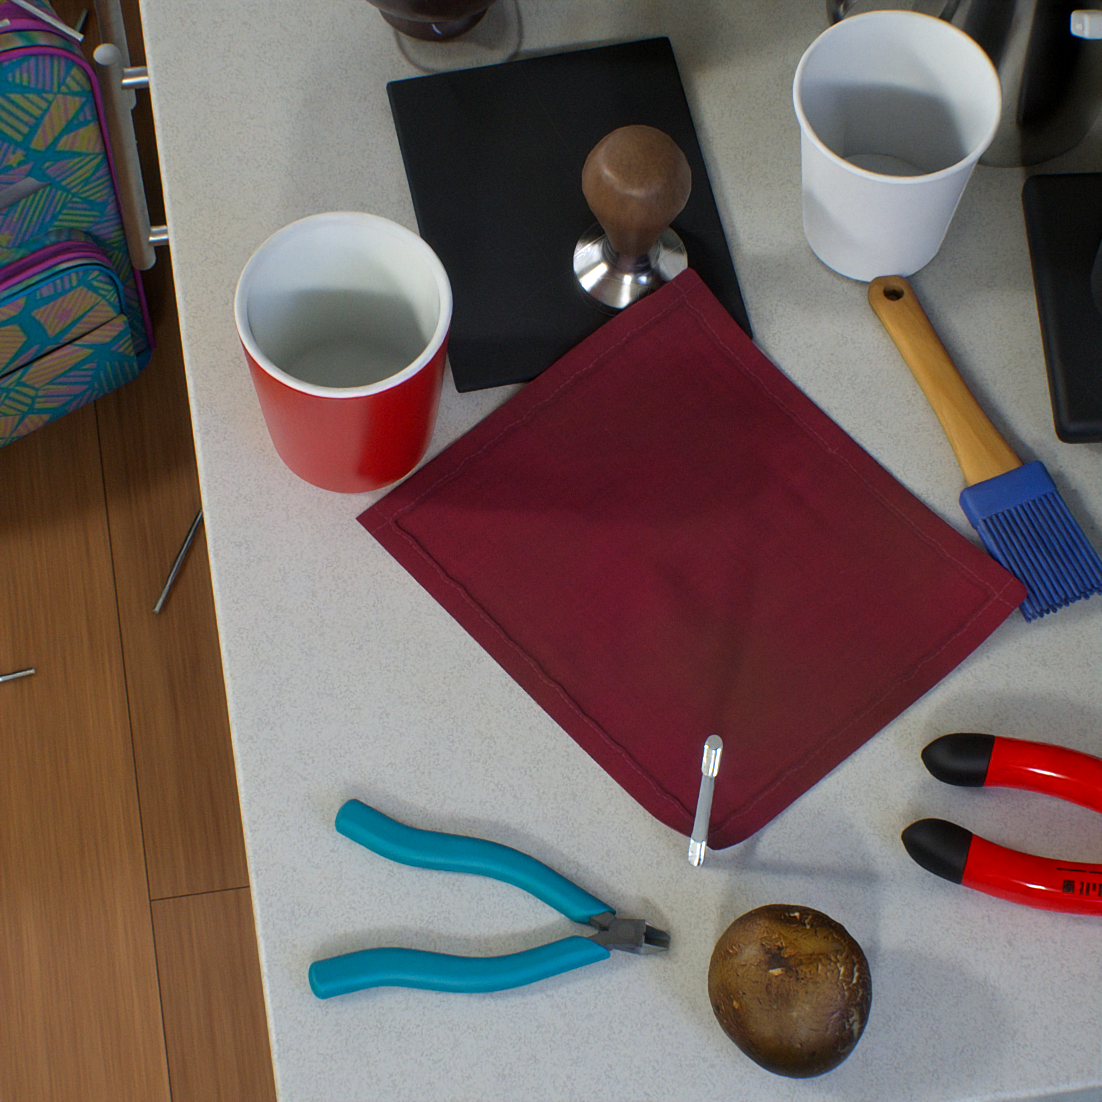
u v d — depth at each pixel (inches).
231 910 83.32
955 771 45.73
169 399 90.25
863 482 48.52
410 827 45.53
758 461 48.65
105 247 84.41
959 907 45.47
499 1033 44.50
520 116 51.28
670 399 49.10
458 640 47.25
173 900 83.42
